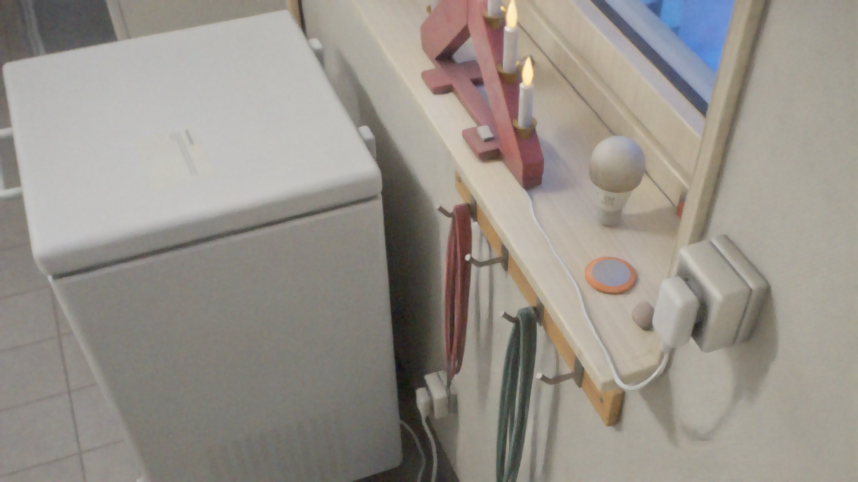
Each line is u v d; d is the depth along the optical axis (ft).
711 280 2.332
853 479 2.247
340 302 5.287
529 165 3.438
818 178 2.046
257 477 6.187
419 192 5.238
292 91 5.159
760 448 2.607
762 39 2.086
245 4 6.590
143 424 5.396
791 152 2.106
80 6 11.083
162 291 4.734
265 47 5.449
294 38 5.515
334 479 6.558
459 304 4.517
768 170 2.204
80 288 4.525
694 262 2.376
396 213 5.914
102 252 4.422
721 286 2.318
